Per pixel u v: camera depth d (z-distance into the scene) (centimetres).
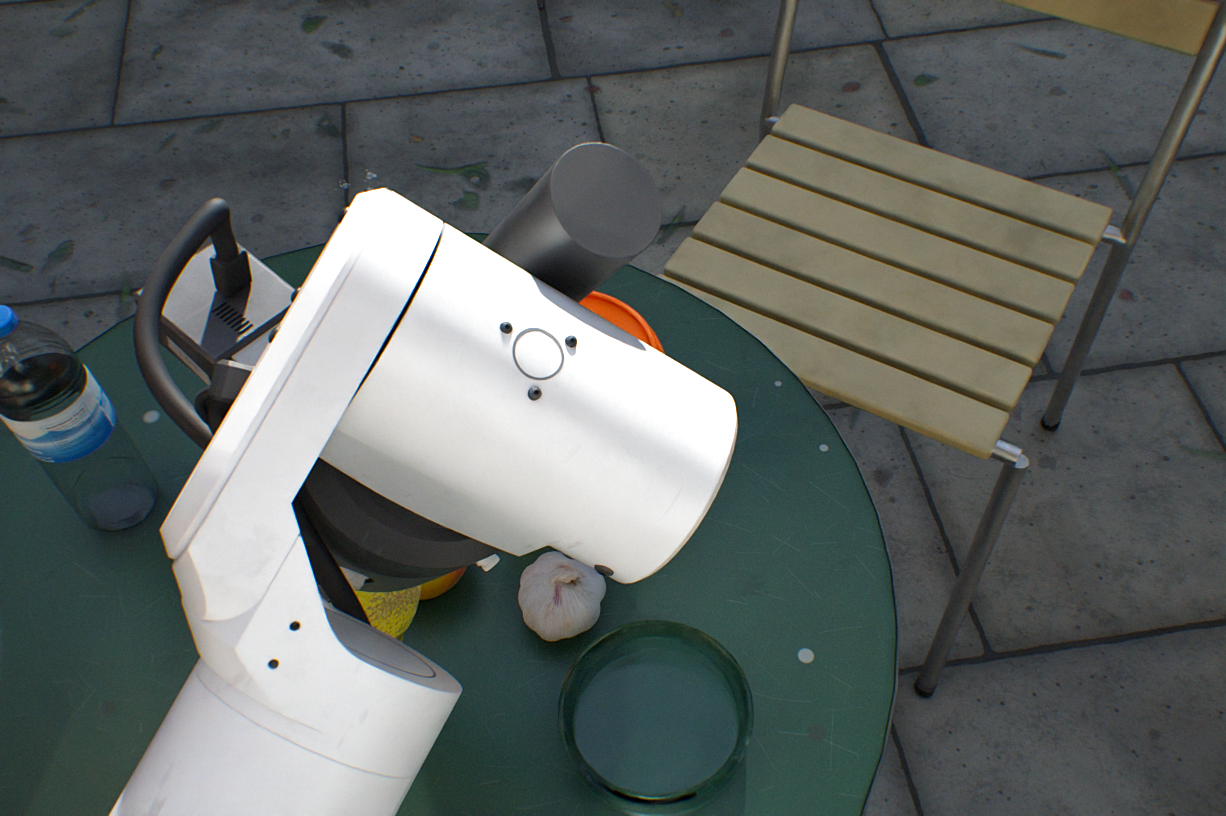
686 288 122.3
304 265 86.2
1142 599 149.0
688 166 199.5
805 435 76.2
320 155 202.3
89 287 184.3
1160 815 132.8
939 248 125.1
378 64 217.2
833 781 62.6
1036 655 144.6
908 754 137.3
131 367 80.6
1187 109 117.3
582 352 30.7
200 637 29.0
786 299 121.1
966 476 160.5
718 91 211.2
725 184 196.7
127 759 64.0
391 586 40.6
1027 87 210.1
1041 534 154.9
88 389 64.1
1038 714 140.1
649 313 82.9
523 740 64.2
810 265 123.9
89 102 211.5
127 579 70.6
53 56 219.6
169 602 69.7
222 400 33.2
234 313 42.0
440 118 207.9
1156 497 158.1
